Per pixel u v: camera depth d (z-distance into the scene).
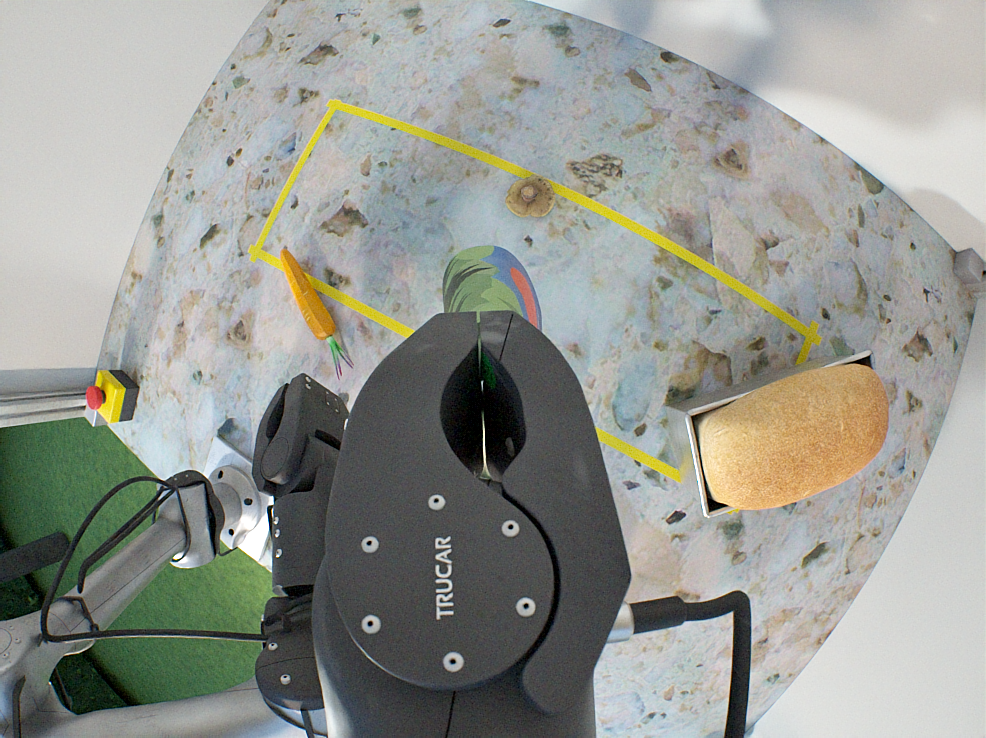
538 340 0.132
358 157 0.517
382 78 0.509
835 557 0.446
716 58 0.420
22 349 0.427
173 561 0.397
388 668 0.062
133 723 0.126
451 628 0.068
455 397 0.125
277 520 0.307
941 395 0.414
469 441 0.151
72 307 0.504
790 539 0.456
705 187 0.459
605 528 0.082
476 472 0.171
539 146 0.485
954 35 0.159
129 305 0.584
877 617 0.379
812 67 0.335
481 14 0.487
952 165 0.291
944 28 0.162
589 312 0.485
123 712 0.129
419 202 0.507
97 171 0.442
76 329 0.528
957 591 0.273
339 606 0.070
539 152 0.485
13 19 0.178
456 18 0.492
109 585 0.247
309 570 0.278
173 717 0.142
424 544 0.080
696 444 0.377
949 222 0.368
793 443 0.318
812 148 0.434
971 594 0.250
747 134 0.447
